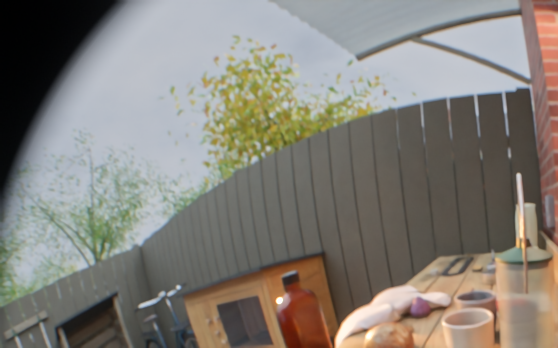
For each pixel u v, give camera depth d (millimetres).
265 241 1669
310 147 1374
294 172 1448
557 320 690
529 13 679
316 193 1517
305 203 1547
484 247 1627
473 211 1540
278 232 1638
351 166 1441
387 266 1716
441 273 1208
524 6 734
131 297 1648
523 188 1460
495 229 1577
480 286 1001
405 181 1480
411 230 1609
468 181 1465
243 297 1265
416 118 1304
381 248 1667
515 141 1342
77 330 899
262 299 1262
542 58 699
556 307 768
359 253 1687
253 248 1694
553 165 924
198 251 1709
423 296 867
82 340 963
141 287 1788
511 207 1514
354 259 1706
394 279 1750
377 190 1509
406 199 1528
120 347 1512
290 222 1606
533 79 1036
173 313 1581
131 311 1664
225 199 1511
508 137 1349
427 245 1644
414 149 1392
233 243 1677
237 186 1470
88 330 1042
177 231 1616
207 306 1311
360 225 1607
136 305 1736
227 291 1256
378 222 1596
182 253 1719
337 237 1646
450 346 502
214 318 1308
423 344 635
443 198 1516
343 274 1755
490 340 506
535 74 940
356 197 1529
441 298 837
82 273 896
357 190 1509
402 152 1401
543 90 834
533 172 1415
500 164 1409
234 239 1662
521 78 1086
